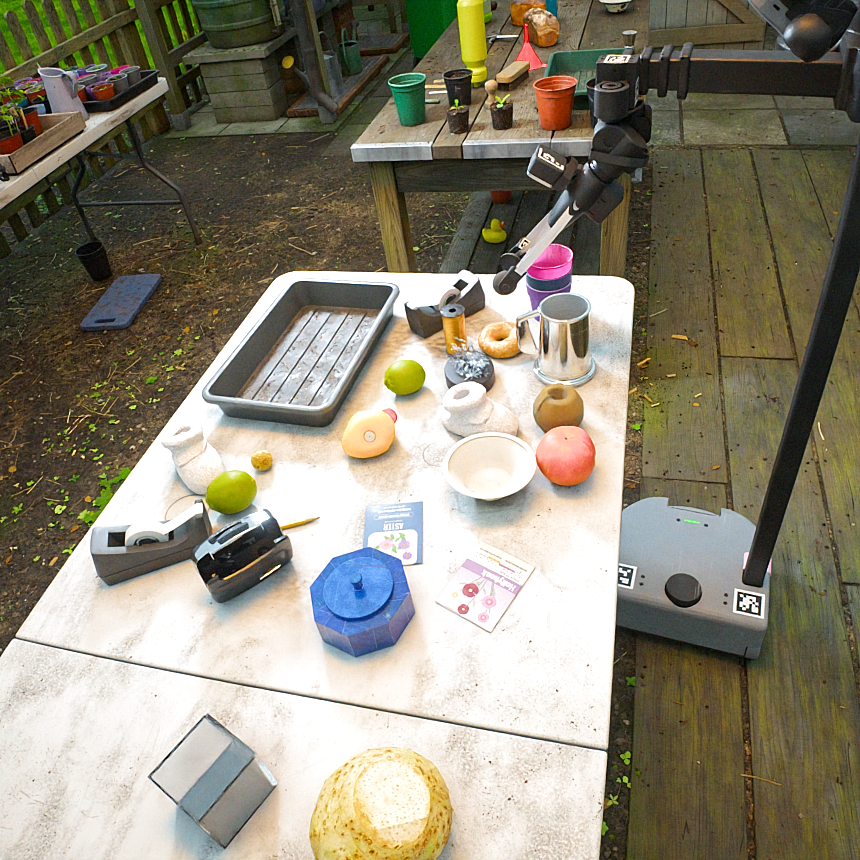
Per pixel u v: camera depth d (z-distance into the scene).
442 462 1.049
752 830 1.286
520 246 1.123
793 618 1.590
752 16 3.972
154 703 0.815
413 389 1.152
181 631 0.885
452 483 0.945
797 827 1.274
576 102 1.869
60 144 2.436
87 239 3.581
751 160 3.350
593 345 1.217
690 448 2.014
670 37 4.084
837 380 2.148
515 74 2.053
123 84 2.688
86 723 0.805
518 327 1.157
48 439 2.394
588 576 0.873
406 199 3.471
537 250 1.034
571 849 0.653
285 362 1.287
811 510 1.806
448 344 1.230
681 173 3.316
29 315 3.066
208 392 1.159
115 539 0.958
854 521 1.762
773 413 2.079
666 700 1.488
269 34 4.378
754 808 1.310
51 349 2.828
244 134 4.461
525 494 0.983
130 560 0.934
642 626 1.555
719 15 4.001
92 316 2.932
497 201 2.727
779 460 1.244
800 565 1.690
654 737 1.434
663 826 1.308
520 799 0.693
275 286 1.501
